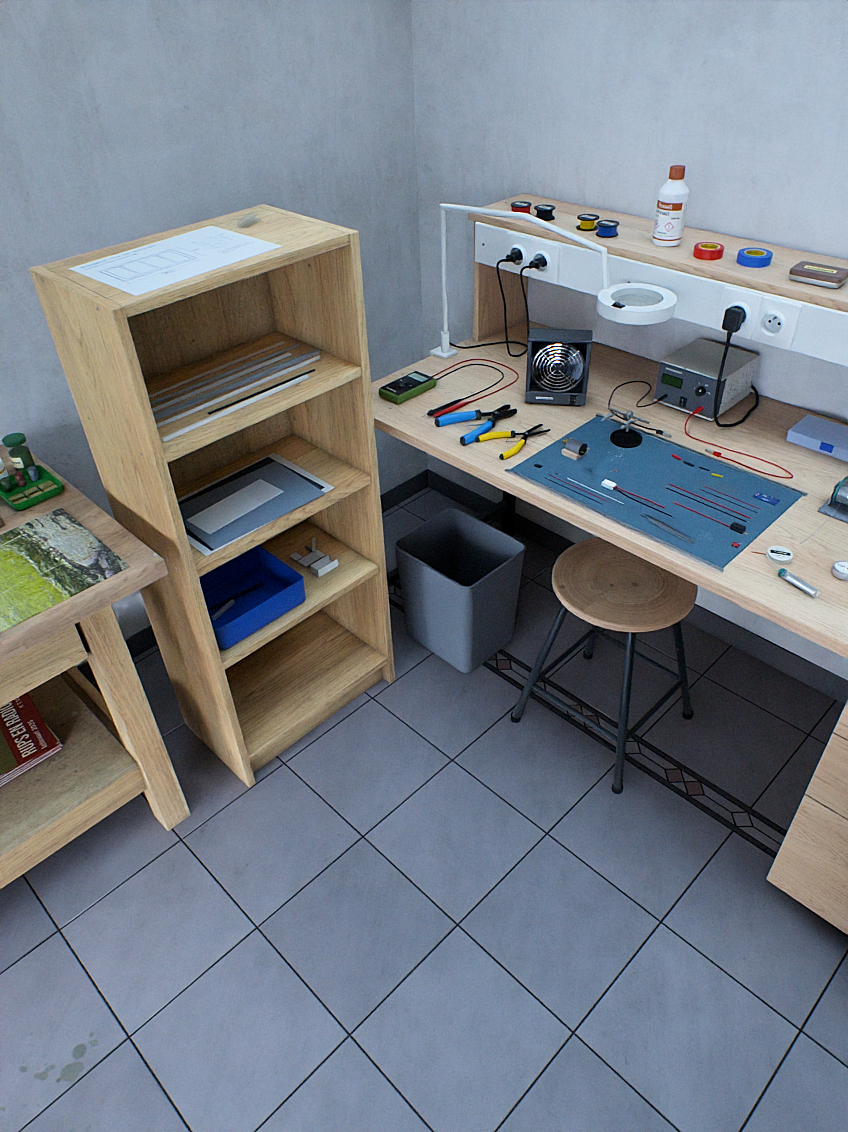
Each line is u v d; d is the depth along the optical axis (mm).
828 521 1475
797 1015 1518
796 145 1567
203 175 1855
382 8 1994
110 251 1421
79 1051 1515
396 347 2546
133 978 1617
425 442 1751
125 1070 1487
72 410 1878
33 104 1554
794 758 1973
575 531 2530
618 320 1580
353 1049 1500
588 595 1748
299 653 2178
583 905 1701
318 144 2032
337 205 2154
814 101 1511
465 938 1655
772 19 1497
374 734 2079
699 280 1602
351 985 1591
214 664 1687
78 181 1671
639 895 1714
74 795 1658
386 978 1599
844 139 1505
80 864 1819
